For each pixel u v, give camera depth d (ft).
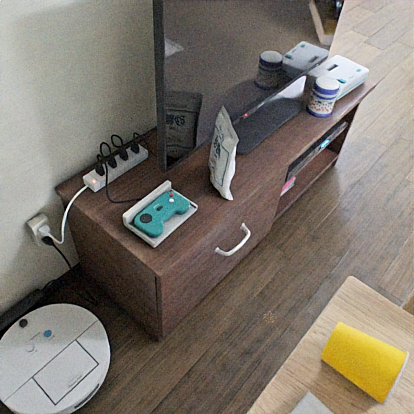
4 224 3.602
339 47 9.030
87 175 3.814
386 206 5.941
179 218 3.604
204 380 4.180
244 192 3.913
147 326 4.347
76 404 3.748
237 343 4.458
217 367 4.274
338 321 2.085
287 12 3.877
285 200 5.548
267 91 4.441
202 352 4.369
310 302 4.839
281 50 4.189
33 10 2.793
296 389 1.853
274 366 4.317
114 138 4.117
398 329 2.076
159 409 3.976
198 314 4.654
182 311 4.246
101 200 3.739
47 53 3.045
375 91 7.941
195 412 3.977
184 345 4.408
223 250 4.223
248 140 4.355
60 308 4.308
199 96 3.486
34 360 3.941
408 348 2.012
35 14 2.818
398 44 9.290
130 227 3.489
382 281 5.092
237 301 4.791
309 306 4.804
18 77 2.968
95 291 4.767
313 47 4.759
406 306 2.260
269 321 4.650
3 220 3.569
